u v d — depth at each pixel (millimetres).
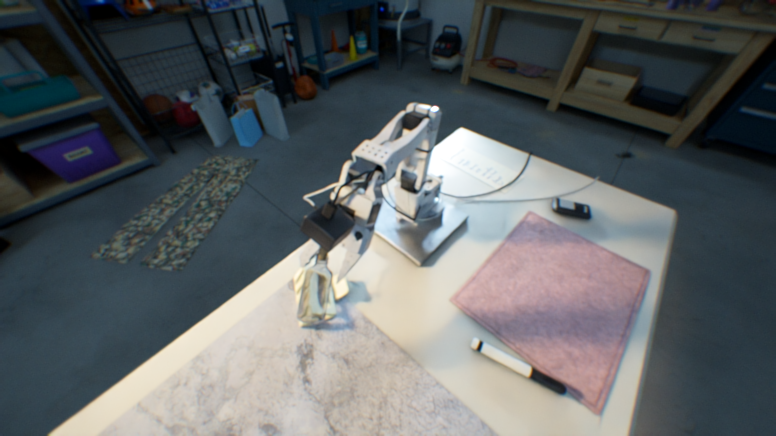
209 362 424
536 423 375
